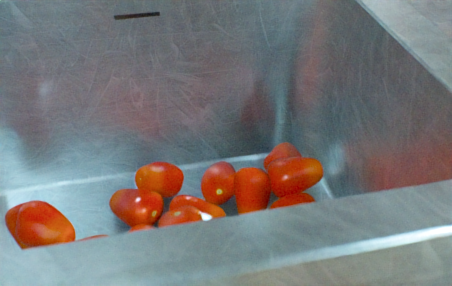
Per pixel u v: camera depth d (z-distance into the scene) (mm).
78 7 794
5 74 817
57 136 885
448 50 683
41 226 743
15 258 426
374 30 754
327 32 875
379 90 757
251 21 866
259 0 853
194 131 939
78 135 892
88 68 842
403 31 718
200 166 969
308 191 927
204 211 822
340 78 860
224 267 422
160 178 864
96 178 937
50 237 739
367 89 787
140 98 886
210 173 876
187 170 961
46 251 432
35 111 856
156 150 940
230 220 461
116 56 843
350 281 459
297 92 944
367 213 470
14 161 888
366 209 473
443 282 516
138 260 427
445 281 516
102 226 859
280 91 940
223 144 965
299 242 442
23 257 427
